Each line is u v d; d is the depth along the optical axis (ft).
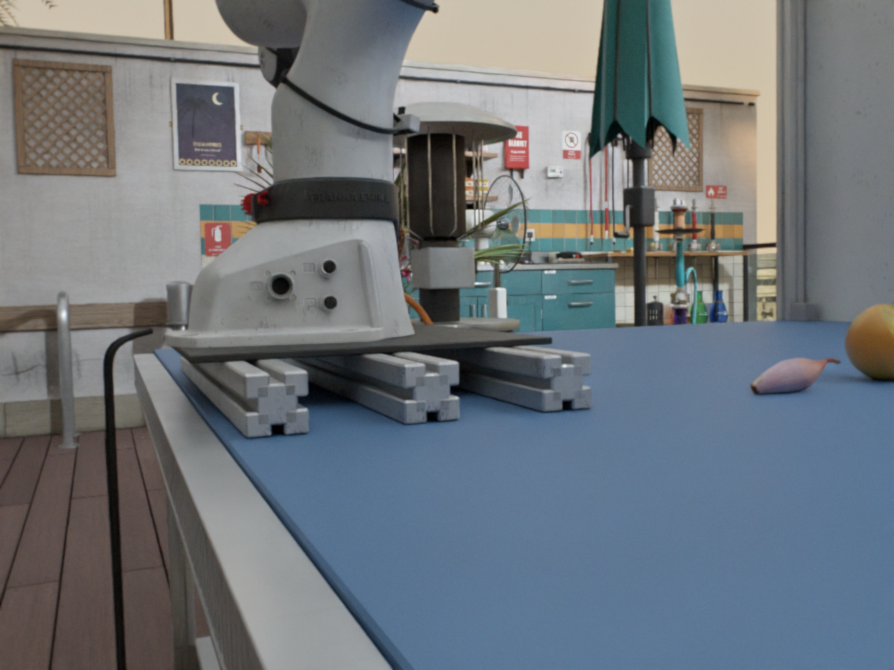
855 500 1.145
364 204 2.412
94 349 15.806
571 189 19.591
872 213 5.331
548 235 19.393
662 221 20.589
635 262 9.799
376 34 2.352
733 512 1.100
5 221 15.146
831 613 0.764
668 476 1.308
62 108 15.380
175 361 3.620
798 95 5.756
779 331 4.699
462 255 7.993
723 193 21.275
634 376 2.671
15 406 15.302
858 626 0.734
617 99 9.484
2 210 15.120
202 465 1.515
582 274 17.506
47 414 15.510
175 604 4.342
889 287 5.245
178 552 4.361
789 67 5.715
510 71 18.787
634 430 1.714
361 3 2.297
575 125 19.558
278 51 3.543
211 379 2.360
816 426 1.713
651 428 1.733
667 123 9.355
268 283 2.270
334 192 2.380
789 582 0.844
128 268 15.973
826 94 5.617
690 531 1.021
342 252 2.367
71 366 15.392
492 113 18.734
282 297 2.280
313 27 2.334
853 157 5.440
